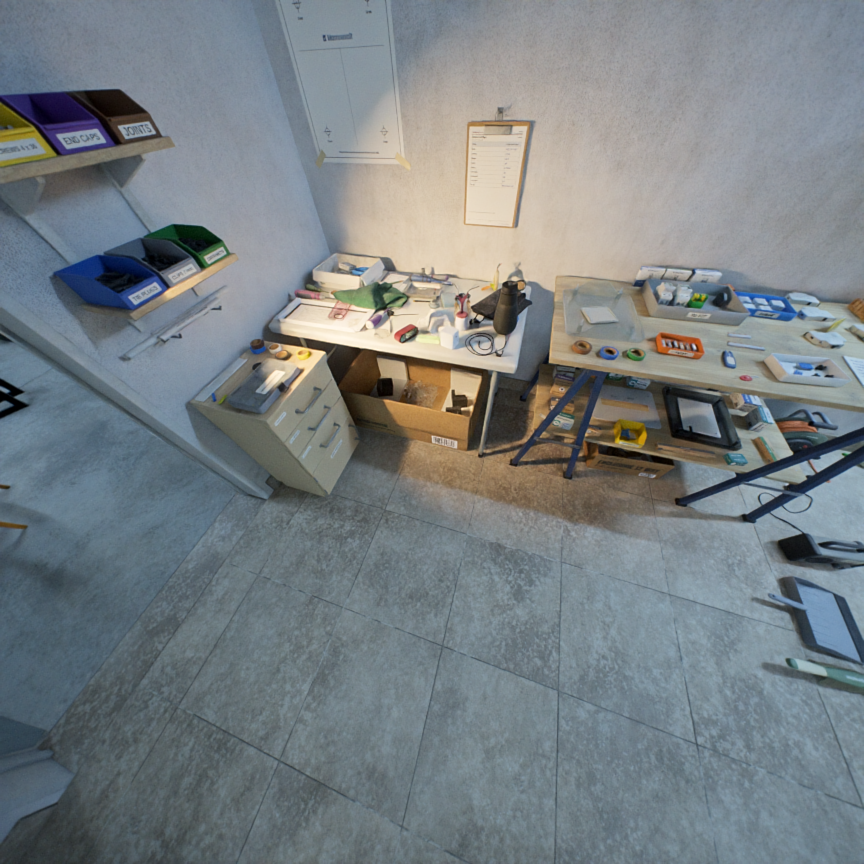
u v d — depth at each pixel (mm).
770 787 856
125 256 700
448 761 907
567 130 949
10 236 595
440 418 1437
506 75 897
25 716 1002
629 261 1183
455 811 846
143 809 866
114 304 678
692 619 1117
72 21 613
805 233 974
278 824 841
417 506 1439
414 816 843
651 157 942
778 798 843
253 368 1059
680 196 993
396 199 1256
